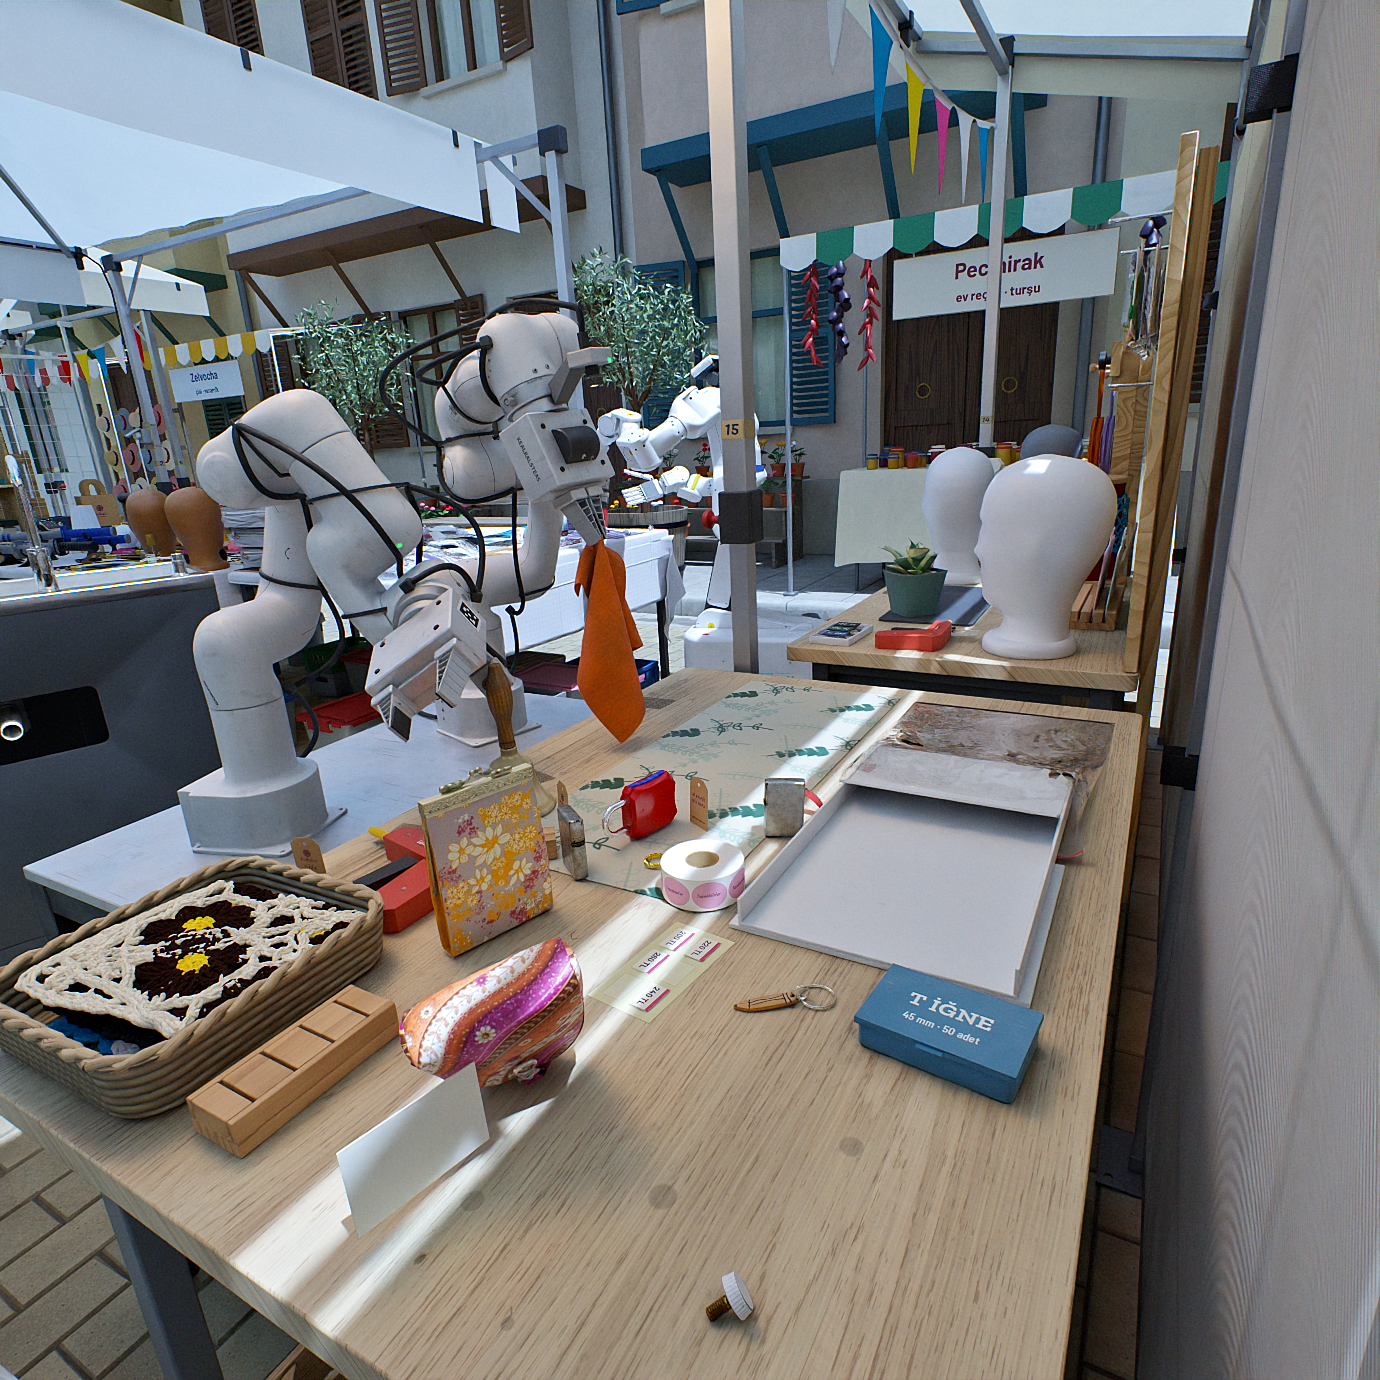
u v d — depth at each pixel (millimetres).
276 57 7544
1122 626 1367
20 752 2111
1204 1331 479
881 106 1676
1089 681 1136
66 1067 481
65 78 1731
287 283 9054
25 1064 520
